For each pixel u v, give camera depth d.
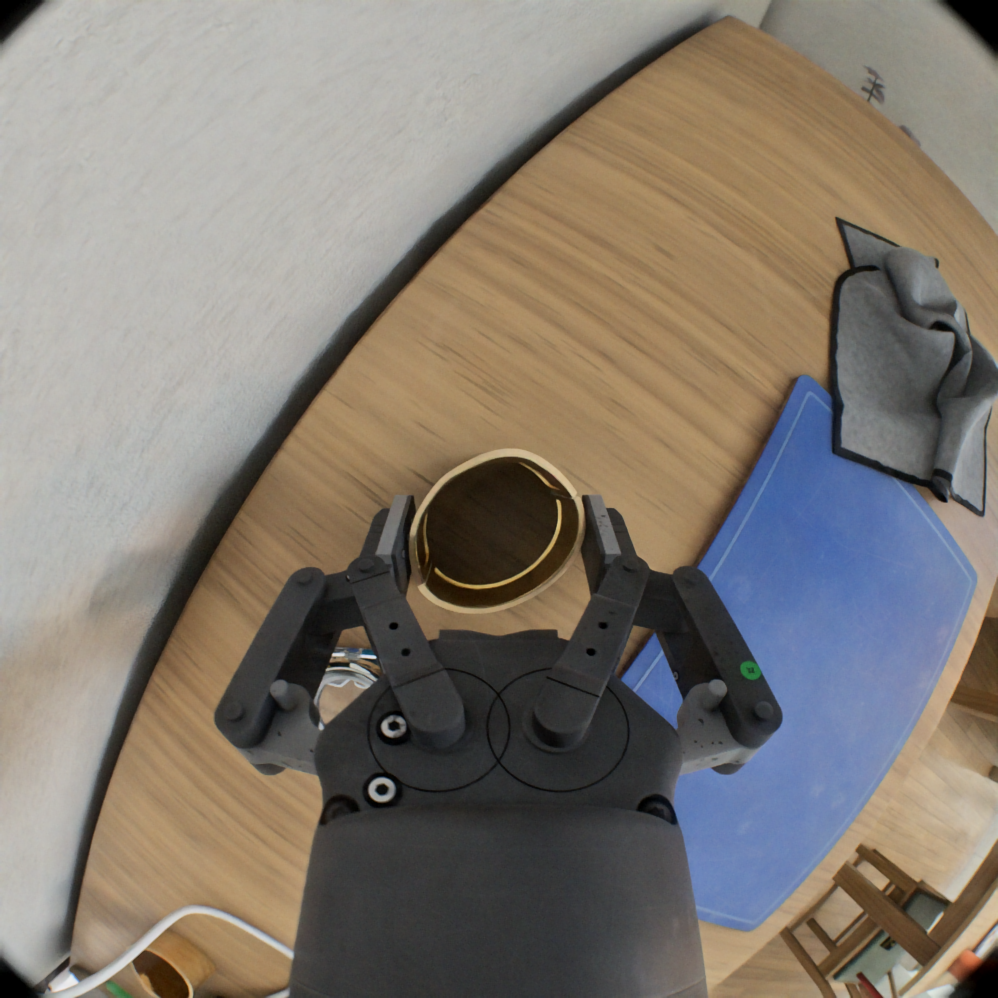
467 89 0.152
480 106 0.170
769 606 0.188
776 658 0.186
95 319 0.090
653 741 0.085
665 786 0.076
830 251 0.211
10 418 0.076
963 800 0.921
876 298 0.191
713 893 0.174
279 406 0.213
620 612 0.109
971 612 0.189
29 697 0.119
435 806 0.056
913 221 0.215
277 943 0.176
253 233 0.126
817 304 0.207
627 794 0.075
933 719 0.184
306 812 0.189
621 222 0.212
